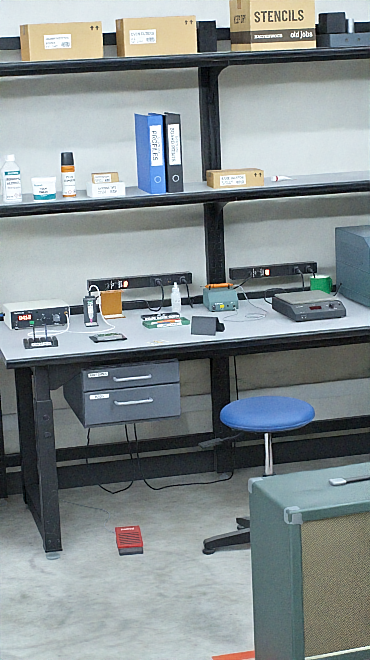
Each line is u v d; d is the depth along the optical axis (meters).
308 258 6.041
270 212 5.963
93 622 4.570
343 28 5.580
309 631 3.777
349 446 6.246
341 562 3.769
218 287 5.725
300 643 3.764
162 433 6.030
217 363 5.885
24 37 5.284
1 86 5.601
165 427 6.028
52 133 5.683
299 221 6.001
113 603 4.719
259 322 5.358
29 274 5.767
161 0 5.689
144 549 5.210
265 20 5.355
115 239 5.825
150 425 6.010
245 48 5.425
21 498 5.867
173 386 5.109
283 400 5.096
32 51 5.207
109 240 5.820
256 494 3.919
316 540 3.734
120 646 4.378
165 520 5.517
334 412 6.202
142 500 5.771
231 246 5.949
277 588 3.830
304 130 5.932
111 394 5.059
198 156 5.844
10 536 5.414
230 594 4.751
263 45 5.370
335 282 6.091
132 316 5.589
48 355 4.947
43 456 5.055
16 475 5.907
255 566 3.991
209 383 6.039
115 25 5.663
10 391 5.838
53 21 5.602
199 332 5.177
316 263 5.857
